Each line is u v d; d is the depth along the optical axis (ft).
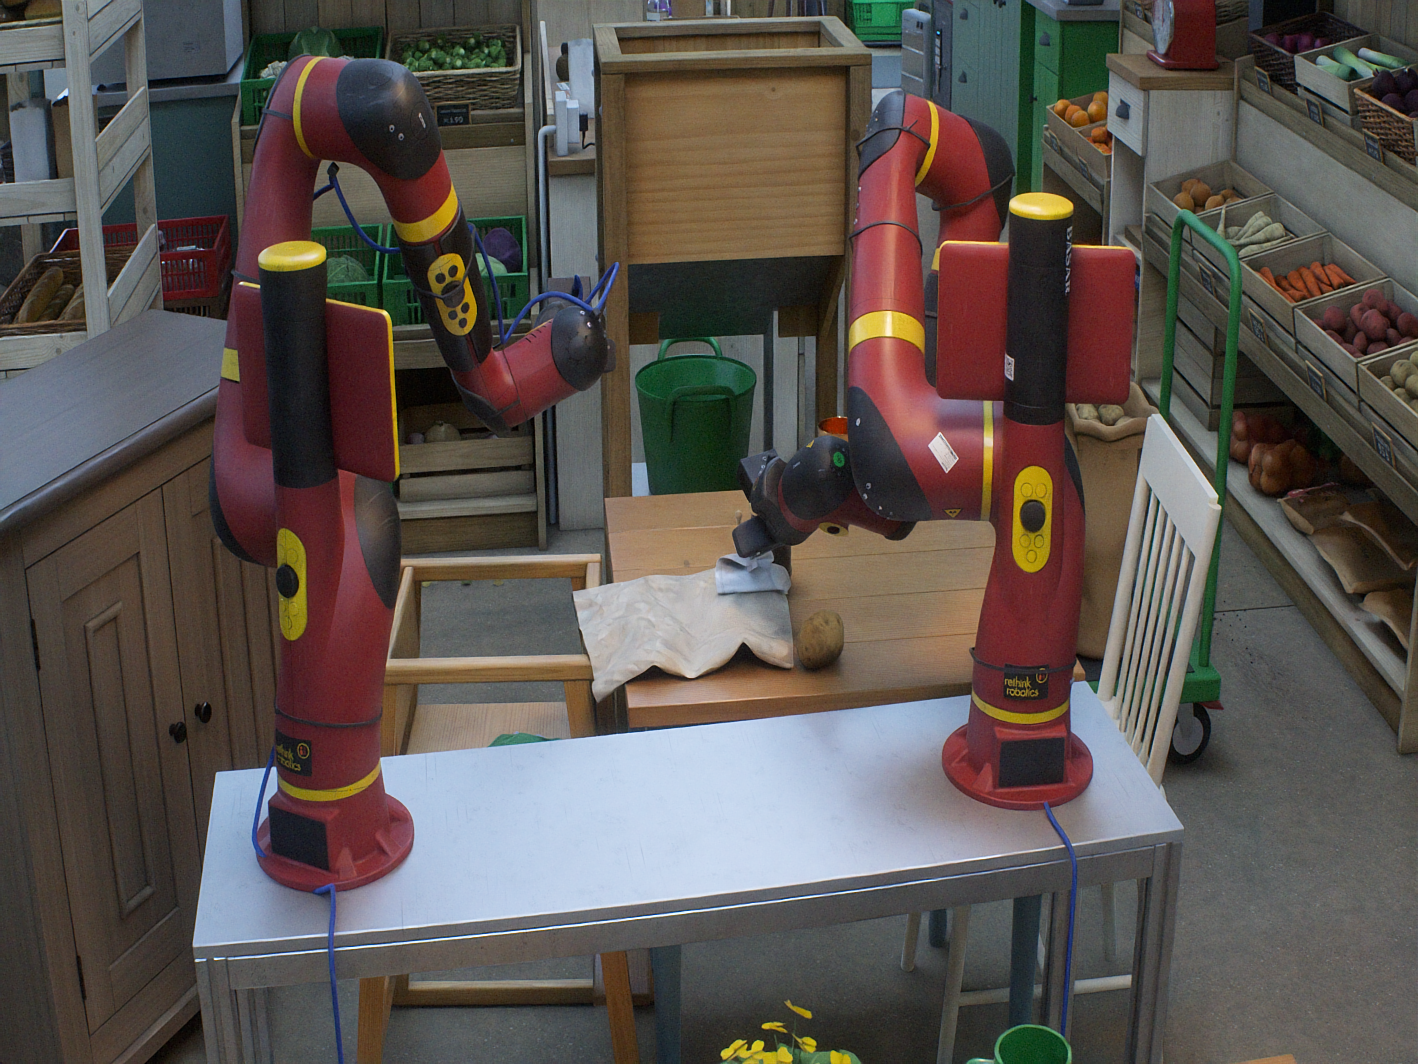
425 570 9.988
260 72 16.811
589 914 7.089
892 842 7.435
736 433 13.702
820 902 7.255
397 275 16.985
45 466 9.226
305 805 7.205
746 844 7.448
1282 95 17.534
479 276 7.826
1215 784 13.080
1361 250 15.852
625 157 11.475
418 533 16.767
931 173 8.357
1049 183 22.781
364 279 16.181
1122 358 7.427
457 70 16.614
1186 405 18.617
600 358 8.202
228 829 7.566
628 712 8.581
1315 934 11.428
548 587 16.166
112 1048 10.000
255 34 17.352
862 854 7.365
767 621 9.202
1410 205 14.860
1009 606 7.569
